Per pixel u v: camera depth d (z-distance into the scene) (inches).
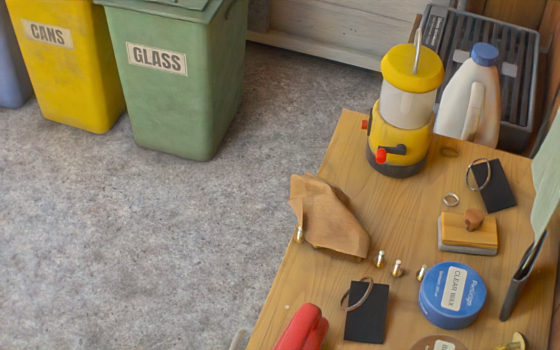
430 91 39.91
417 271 39.95
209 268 73.04
